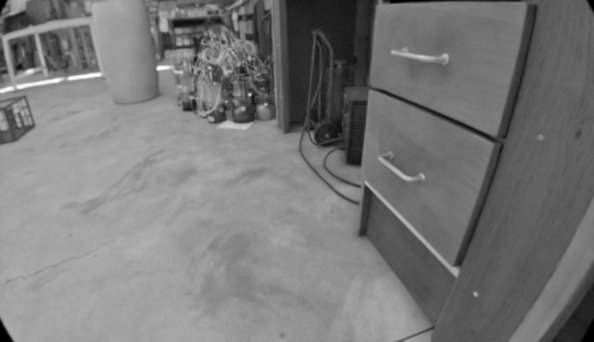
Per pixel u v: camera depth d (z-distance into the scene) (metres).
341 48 1.827
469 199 0.448
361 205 0.879
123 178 1.307
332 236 0.941
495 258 0.427
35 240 0.908
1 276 0.739
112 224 1.002
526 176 0.361
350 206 1.088
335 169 1.355
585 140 0.278
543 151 0.333
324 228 0.977
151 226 0.995
